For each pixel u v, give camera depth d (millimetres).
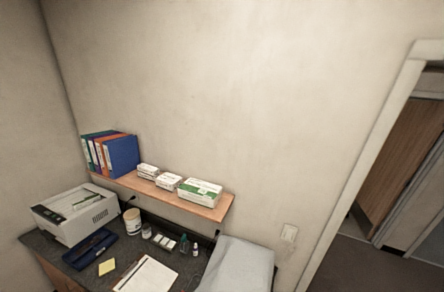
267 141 709
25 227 1080
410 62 460
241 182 836
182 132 865
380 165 2372
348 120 573
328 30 510
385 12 453
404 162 1965
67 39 941
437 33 432
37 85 988
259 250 781
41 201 1128
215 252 839
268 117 672
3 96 878
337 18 493
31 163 1039
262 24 569
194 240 1129
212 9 610
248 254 760
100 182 1375
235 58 640
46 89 1028
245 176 814
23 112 959
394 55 476
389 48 475
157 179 847
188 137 862
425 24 435
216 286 627
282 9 534
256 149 741
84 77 999
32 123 1004
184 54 712
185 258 1033
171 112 846
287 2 524
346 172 634
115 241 1089
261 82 635
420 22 437
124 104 953
